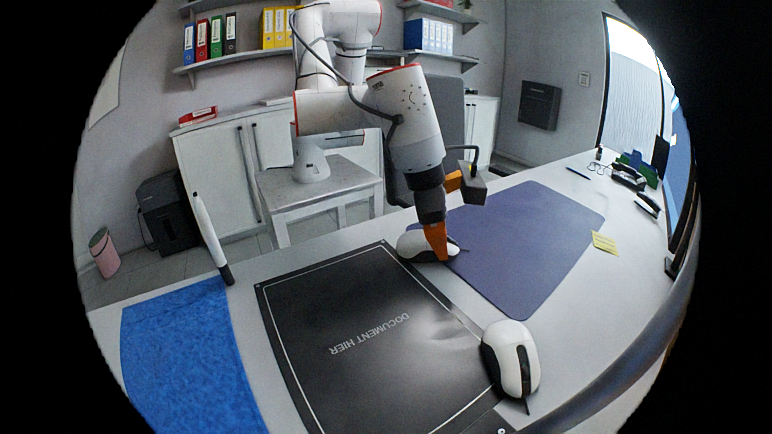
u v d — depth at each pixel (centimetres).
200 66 116.2
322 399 22.3
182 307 30.1
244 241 168.3
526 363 22.4
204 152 126.6
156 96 116.9
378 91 30.3
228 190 146.5
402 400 22.6
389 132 32.0
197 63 108.6
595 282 35.6
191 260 145.8
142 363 19.1
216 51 112.4
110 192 116.1
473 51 254.6
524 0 213.4
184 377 20.4
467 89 255.0
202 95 141.0
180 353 23.2
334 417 20.6
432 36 189.2
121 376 14.1
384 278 39.2
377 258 43.3
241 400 20.2
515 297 34.7
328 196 80.1
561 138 260.5
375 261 42.6
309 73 37.7
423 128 31.7
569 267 39.5
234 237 167.1
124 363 16.8
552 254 43.1
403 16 192.9
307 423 19.6
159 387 17.3
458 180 36.5
